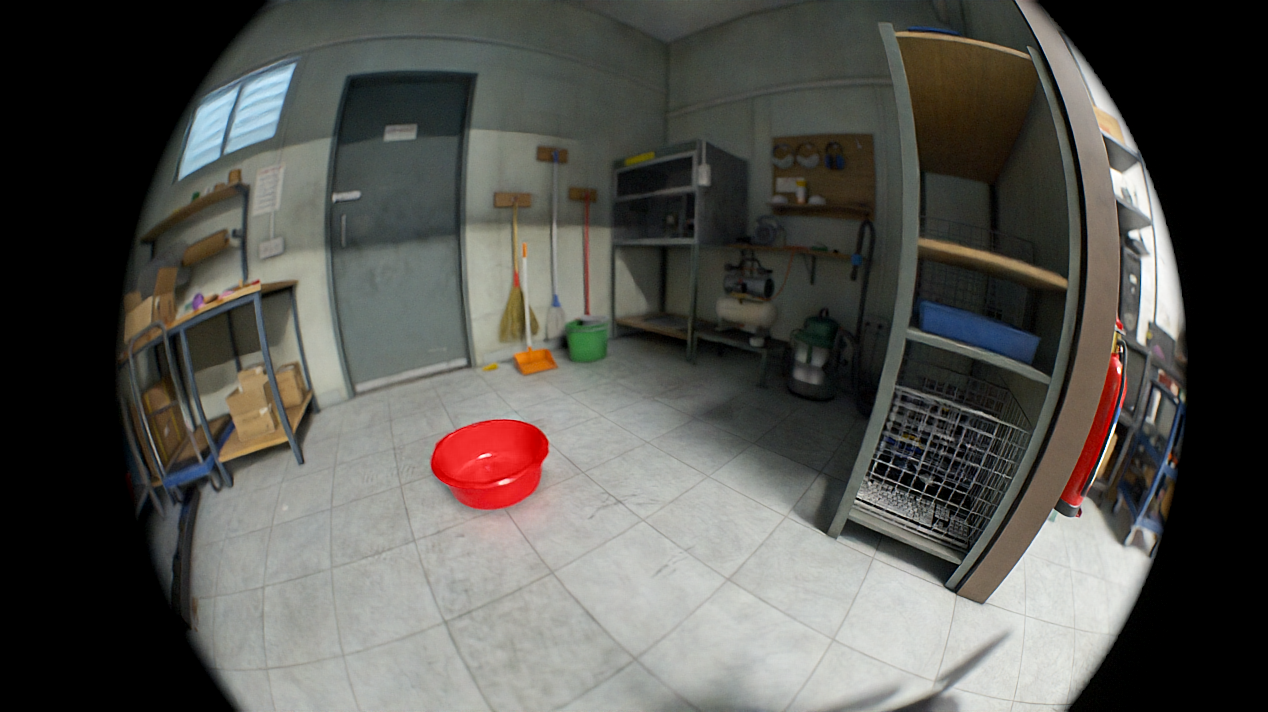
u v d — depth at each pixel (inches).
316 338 48.48
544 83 66.16
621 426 55.08
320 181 38.22
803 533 31.88
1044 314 16.54
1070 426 10.38
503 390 67.39
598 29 67.11
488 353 82.07
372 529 27.03
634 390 69.49
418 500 33.55
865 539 29.52
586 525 33.70
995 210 33.81
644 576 27.55
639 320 105.80
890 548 27.43
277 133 23.21
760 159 80.21
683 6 60.29
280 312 39.92
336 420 48.27
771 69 65.96
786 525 33.35
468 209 67.22
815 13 47.01
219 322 26.06
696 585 26.51
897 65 13.98
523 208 77.17
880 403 25.03
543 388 69.16
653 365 84.83
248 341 34.06
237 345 31.56
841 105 57.61
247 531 16.39
